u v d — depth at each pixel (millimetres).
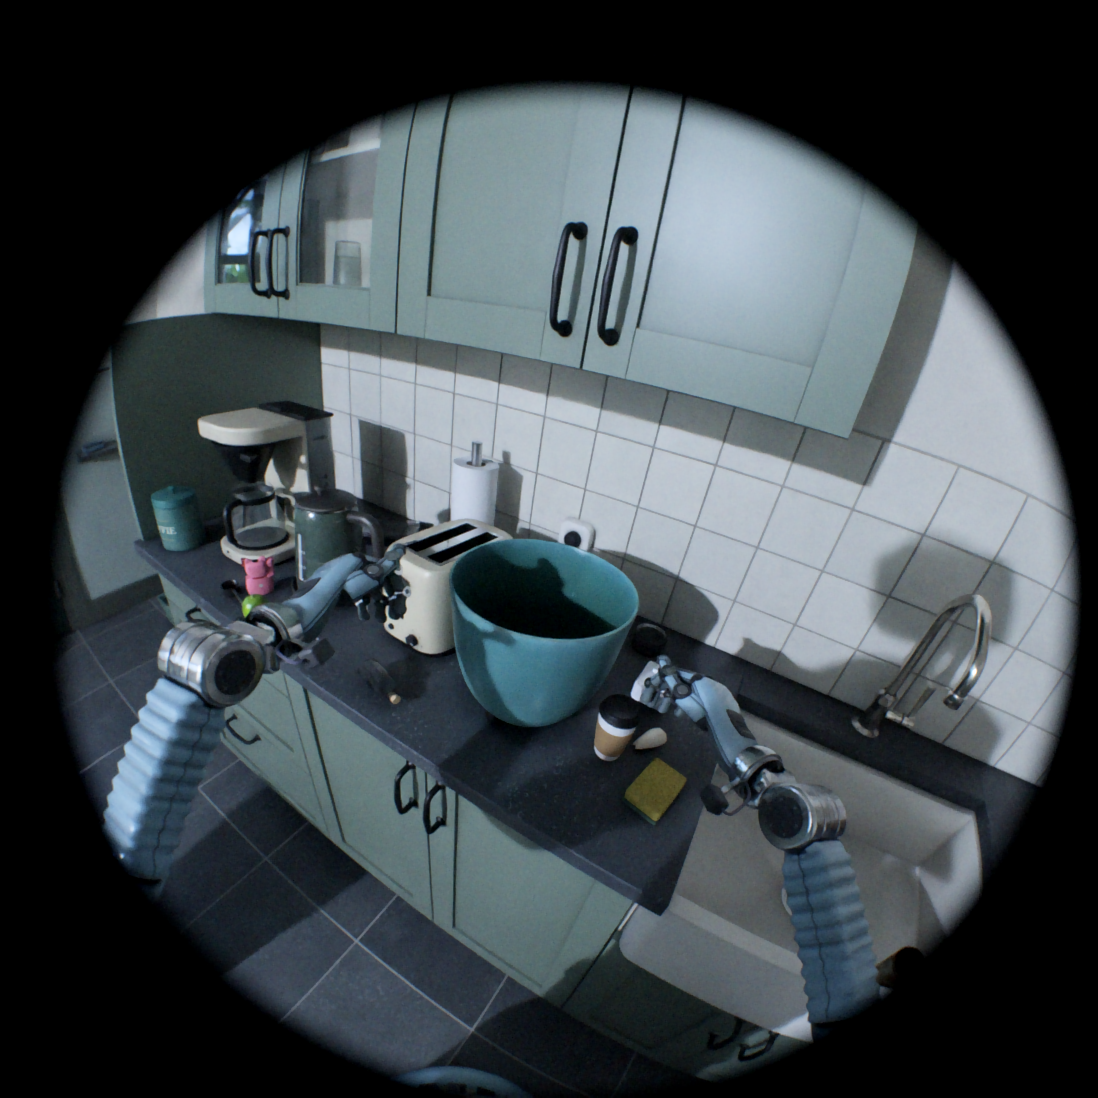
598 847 595
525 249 567
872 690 899
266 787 1462
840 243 409
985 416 631
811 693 953
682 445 892
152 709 332
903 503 742
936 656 810
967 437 658
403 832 959
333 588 479
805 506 827
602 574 809
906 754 829
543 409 1003
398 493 1335
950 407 654
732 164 419
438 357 1076
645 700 649
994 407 617
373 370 1189
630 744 758
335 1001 985
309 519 844
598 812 641
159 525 973
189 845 1225
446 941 1179
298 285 774
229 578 959
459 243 604
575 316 569
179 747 327
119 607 2011
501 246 580
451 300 641
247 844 1283
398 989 1049
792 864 403
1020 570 679
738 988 574
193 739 338
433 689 791
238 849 1262
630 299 529
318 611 455
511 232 565
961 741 841
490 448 1113
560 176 506
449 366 1072
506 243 575
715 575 970
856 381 453
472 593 790
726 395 525
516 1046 979
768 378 495
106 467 1746
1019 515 651
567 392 960
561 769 694
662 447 913
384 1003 1011
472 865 858
